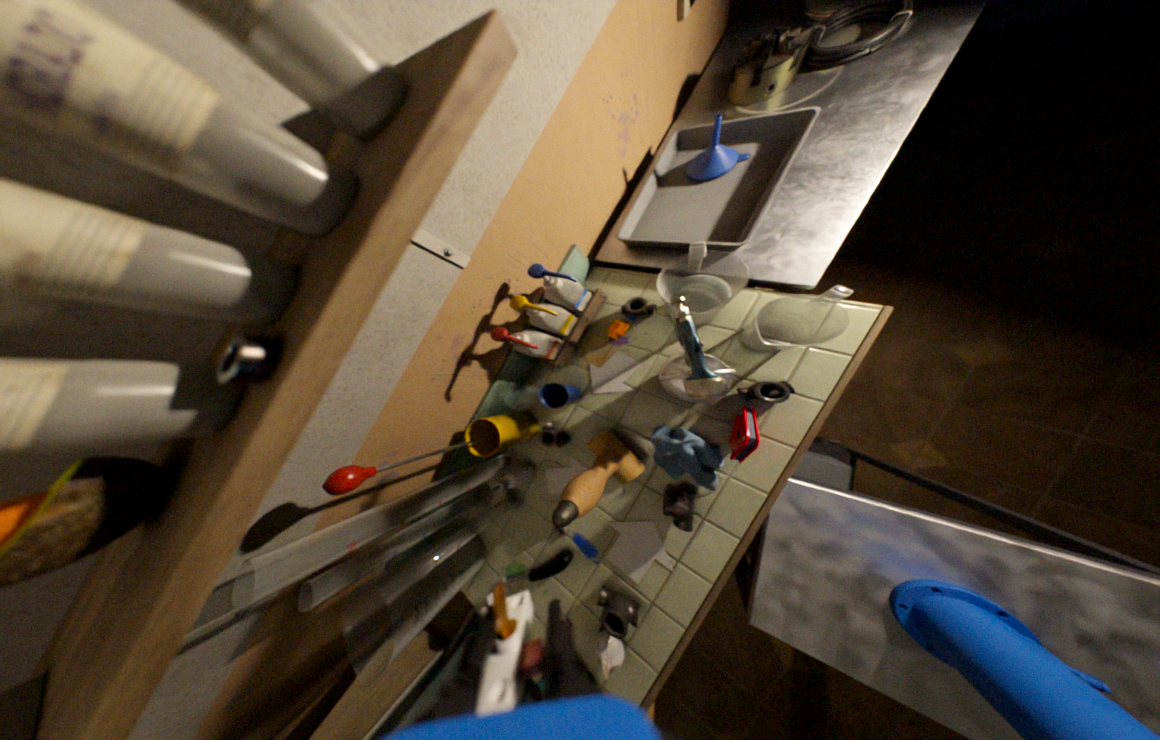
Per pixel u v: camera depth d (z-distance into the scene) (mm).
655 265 491
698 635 965
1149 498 652
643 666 361
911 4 380
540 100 296
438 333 337
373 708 447
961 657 251
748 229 424
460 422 469
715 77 534
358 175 135
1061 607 269
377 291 126
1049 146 874
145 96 78
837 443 841
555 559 432
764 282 409
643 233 516
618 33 338
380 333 277
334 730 413
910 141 1044
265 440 118
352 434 308
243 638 322
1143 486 659
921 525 322
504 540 502
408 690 474
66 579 183
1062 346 764
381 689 471
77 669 143
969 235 905
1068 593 269
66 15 68
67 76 70
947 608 284
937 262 925
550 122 320
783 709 832
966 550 303
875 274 992
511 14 234
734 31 541
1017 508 732
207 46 134
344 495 341
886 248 996
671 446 383
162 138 84
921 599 302
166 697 280
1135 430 682
